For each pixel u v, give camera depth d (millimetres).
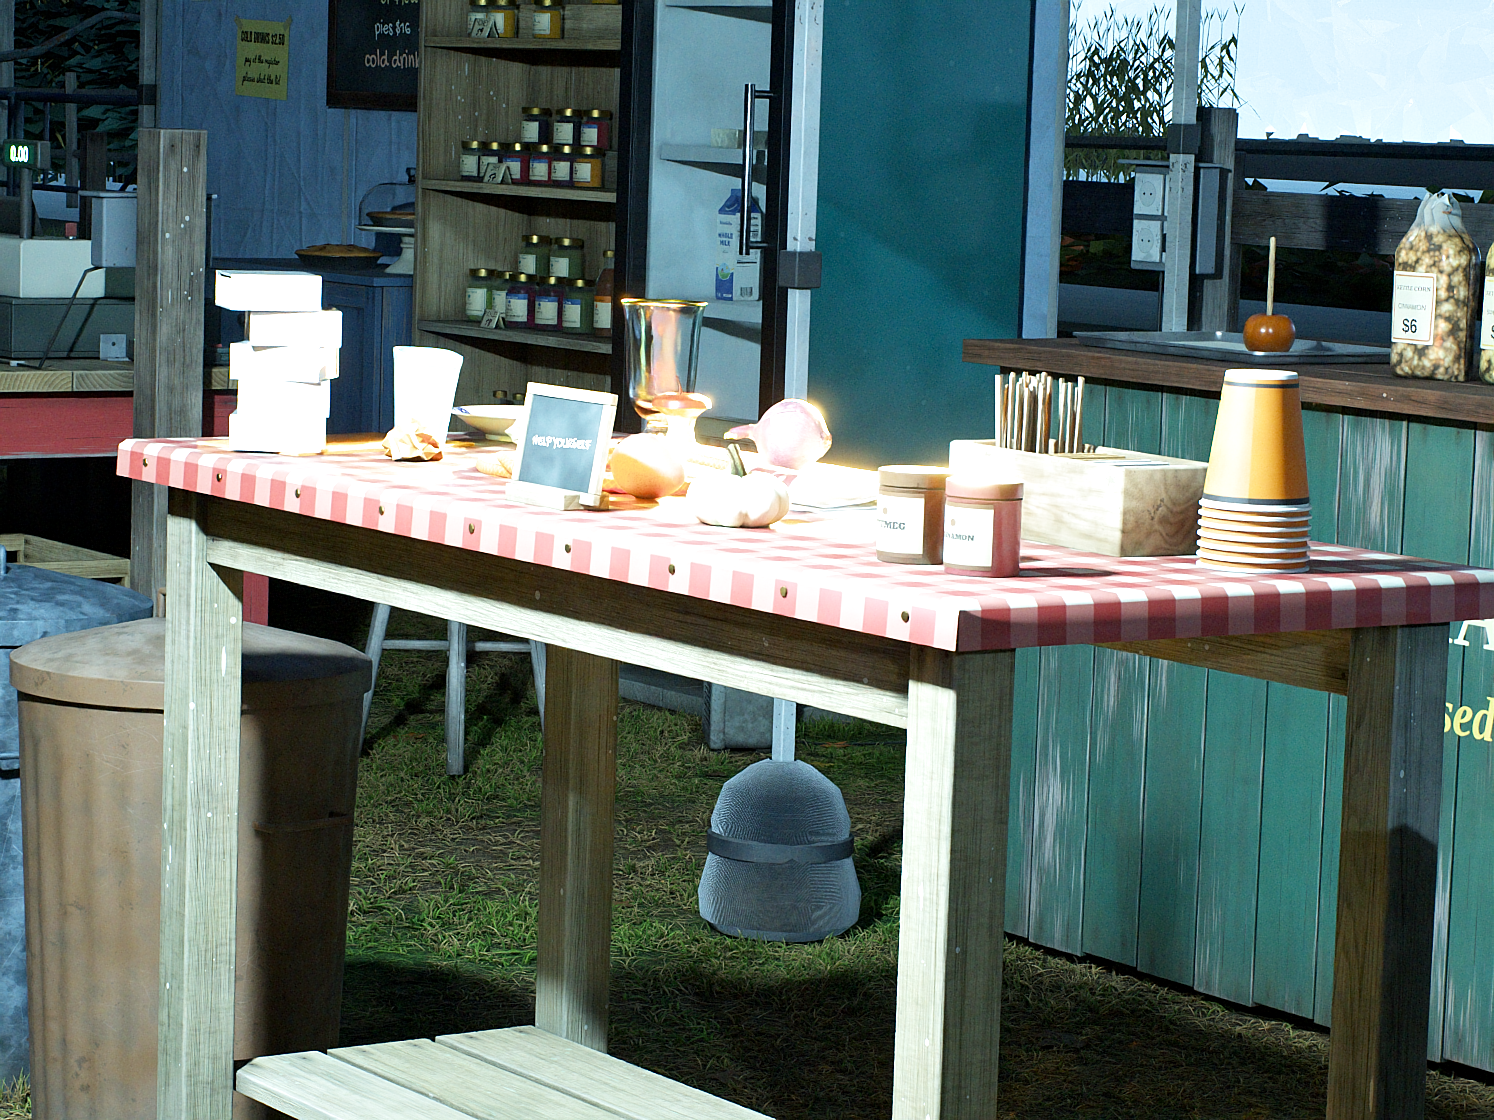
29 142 7408
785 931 6261
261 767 4666
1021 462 3585
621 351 8832
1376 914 3479
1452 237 5596
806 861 6271
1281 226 10732
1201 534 3411
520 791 7487
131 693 4621
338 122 11161
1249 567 3383
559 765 4529
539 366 10249
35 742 4723
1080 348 6088
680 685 8723
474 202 10164
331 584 4018
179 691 4258
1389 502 5561
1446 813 5494
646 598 3564
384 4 10850
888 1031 5708
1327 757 5679
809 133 6236
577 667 4500
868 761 8008
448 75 10083
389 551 3923
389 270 10322
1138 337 6228
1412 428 5520
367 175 11043
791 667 3391
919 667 3223
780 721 6338
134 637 4738
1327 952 5694
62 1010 4737
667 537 3508
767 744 8102
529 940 6214
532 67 10214
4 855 5140
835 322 8446
